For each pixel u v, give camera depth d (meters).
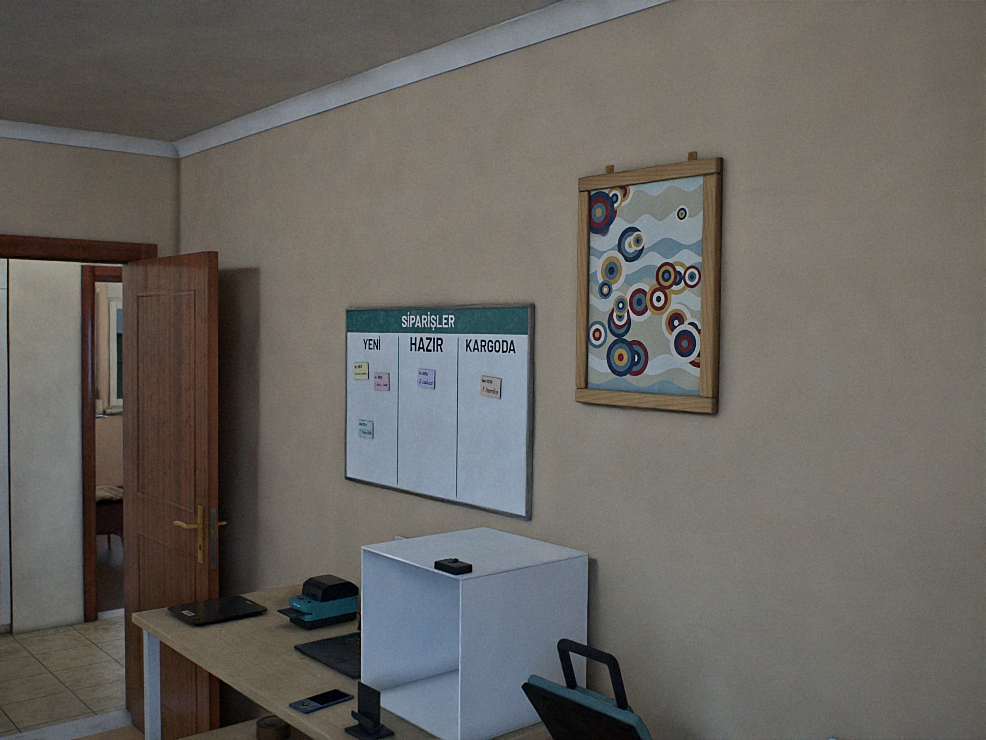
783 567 2.021
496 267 2.702
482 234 2.746
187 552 3.773
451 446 2.849
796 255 1.986
